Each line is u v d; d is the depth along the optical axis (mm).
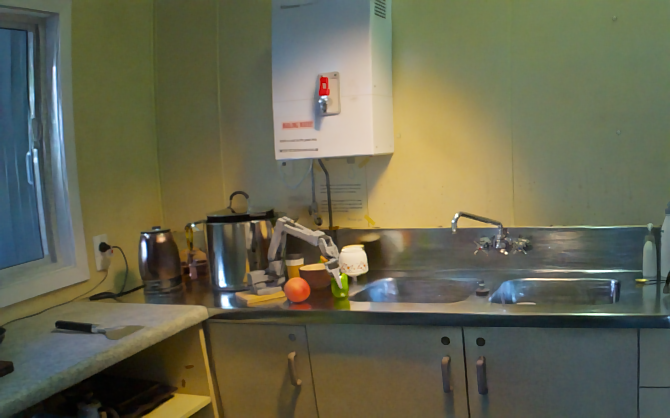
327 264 1927
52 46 1693
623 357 1795
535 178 2276
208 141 2294
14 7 1481
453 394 1842
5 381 1114
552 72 2195
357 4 1974
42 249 1794
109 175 2036
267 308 1799
